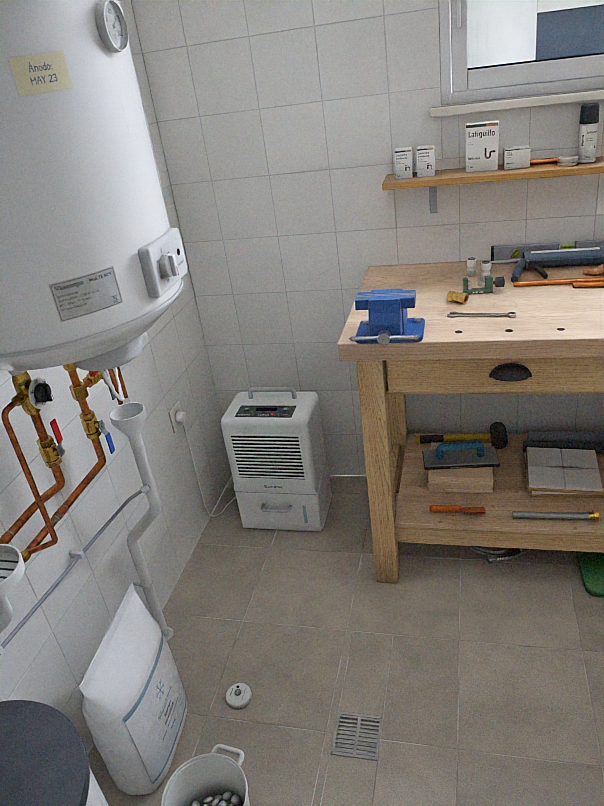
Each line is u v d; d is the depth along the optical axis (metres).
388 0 1.724
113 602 1.786
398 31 1.757
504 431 2.195
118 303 0.995
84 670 1.647
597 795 1.408
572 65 1.711
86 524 1.660
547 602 1.899
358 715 1.657
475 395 2.279
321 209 2.061
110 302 0.985
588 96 1.704
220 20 1.842
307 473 2.165
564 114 1.770
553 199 1.889
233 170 2.059
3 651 1.302
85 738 1.648
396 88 1.832
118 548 1.813
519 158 1.777
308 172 2.010
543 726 1.566
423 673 1.744
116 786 1.572
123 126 0.945
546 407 2.240
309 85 1.879
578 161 1.758
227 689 1.781
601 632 1.781
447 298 1.742
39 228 0.892
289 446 2.119
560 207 1.896
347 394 2.395
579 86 1.730
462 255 2.035
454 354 1.546
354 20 1.768
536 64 1.729
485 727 1.585
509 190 1.904
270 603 2.042
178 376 2.196
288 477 2.188
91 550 1.681
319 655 1.842
